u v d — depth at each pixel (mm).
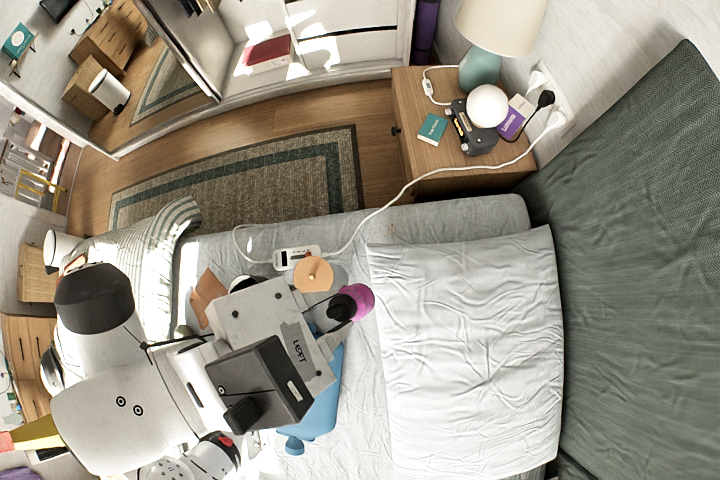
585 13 316
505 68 734
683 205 202
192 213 664
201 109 1238
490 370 424
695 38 105
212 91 1170
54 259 773
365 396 538
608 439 302
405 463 416
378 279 511
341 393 539
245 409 89
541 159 677
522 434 396
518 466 388
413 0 832
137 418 96
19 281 515
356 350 561
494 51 492
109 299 141
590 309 438
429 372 434
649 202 271
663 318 240
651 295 272
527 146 700
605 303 391
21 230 631
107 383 95
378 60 1304
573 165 462
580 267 473
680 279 212
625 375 308
